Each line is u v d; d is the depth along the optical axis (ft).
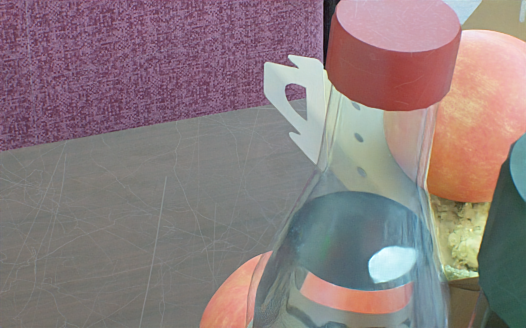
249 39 3.254
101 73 3.114
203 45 3.203
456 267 1.779
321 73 1.902
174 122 2.198
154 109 3.229
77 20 3.021
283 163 2.127
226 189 2.059
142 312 1.818
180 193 2.042
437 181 1.750
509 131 1.677
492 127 1.673
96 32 3.057
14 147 3.105
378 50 0.949
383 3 1.002
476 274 1.749
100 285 1.856
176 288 1.863
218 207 2.021
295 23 3.294
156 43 3.143
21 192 2.014
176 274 1.888
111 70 3.122
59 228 1.951
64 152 2.106
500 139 1.679
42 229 1.946
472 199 1.773
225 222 1.992
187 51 3.191
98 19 3.044
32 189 2.022
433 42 0.960
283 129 2.205
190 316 1.819
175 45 3.169
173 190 2.047
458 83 1.688
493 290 0.596
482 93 1.676
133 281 1.868
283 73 1.822
